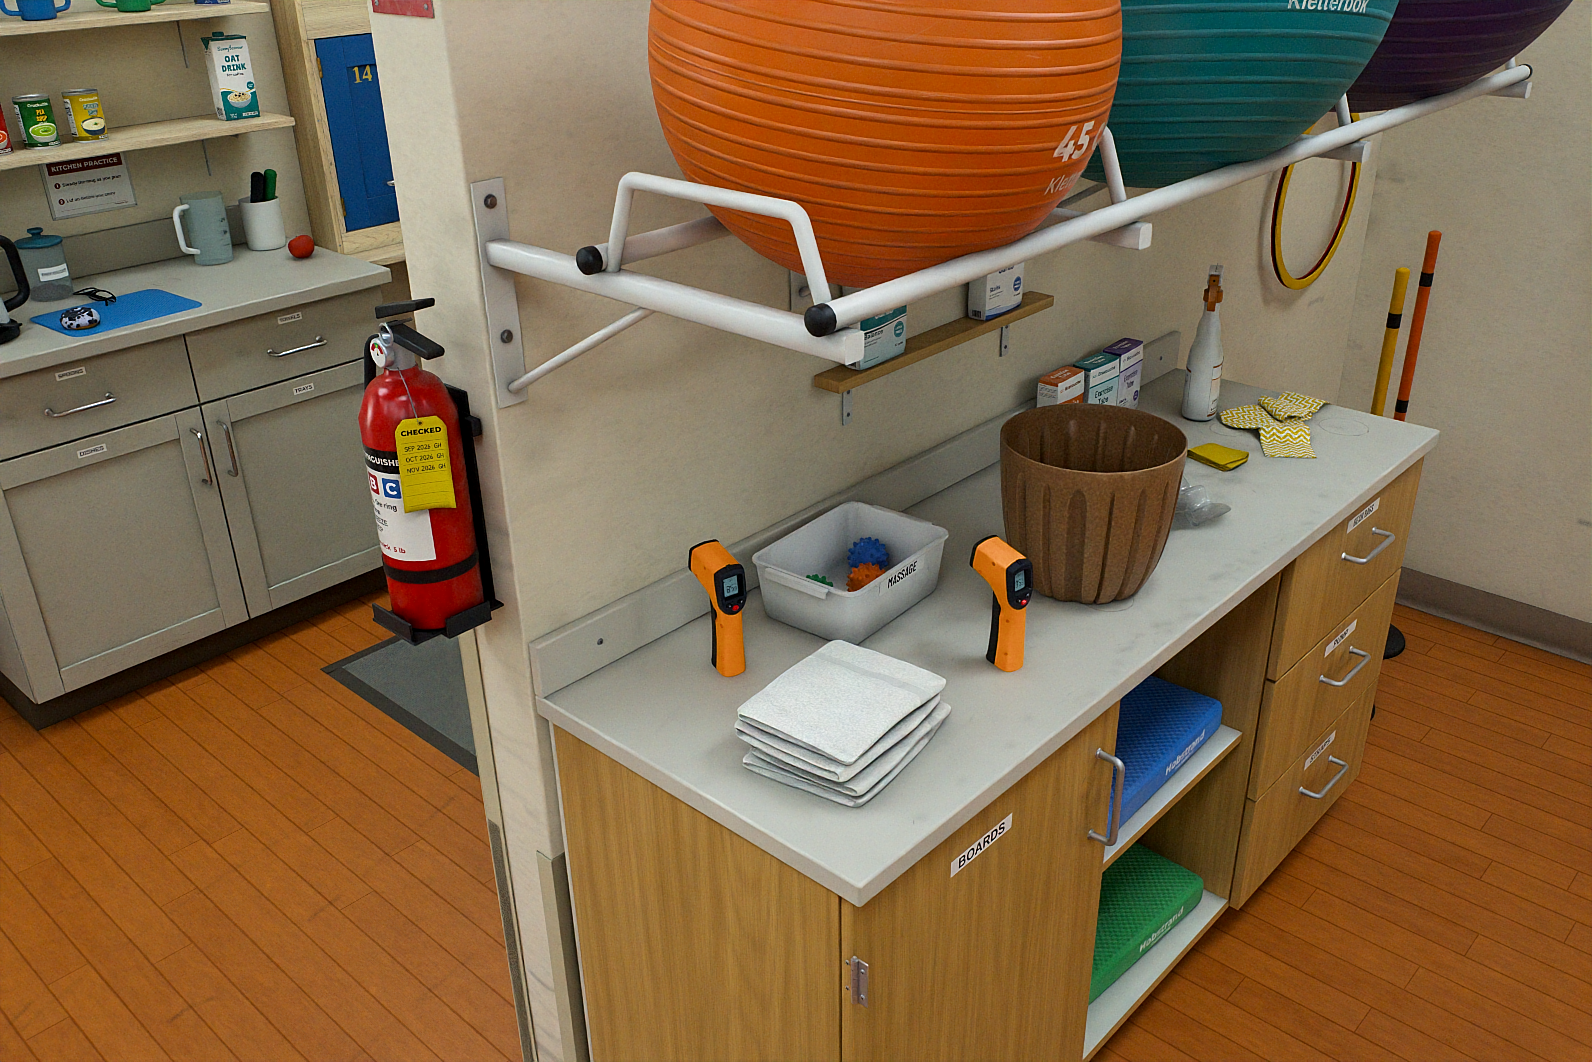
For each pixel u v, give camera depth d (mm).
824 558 1927
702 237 1387
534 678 1662
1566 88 2905
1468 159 3086
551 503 1609
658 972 1716
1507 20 1847
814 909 1429
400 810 2852
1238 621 2176
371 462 1490
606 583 1717
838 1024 1474
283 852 2737
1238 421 2423
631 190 1254
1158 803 2080
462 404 1539
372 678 3314
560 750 1692
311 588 3487
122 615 3143
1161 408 2505
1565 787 2849
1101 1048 2248
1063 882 1768
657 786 1562
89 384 2928
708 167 1221
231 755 3042
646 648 1770
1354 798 2829
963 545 2019
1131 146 1543
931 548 1824
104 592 3095
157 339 2968
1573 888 2572
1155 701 2224
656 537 1760
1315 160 2952
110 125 3280
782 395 1863
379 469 1486
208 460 3178
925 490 2160
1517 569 3329
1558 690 3177
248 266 3381
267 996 2386
